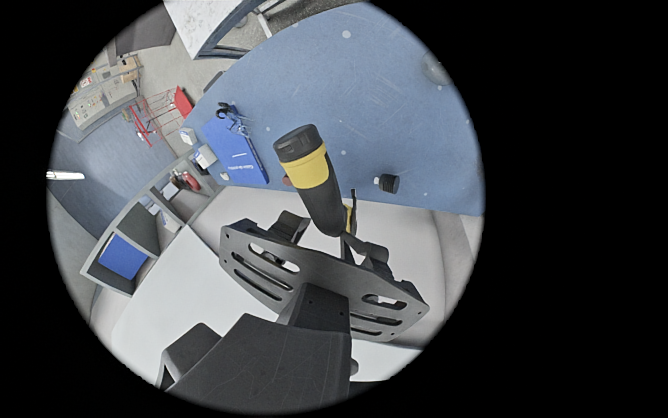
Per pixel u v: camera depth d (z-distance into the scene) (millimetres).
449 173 79
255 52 148
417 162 129
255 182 471
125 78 871
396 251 220
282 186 437
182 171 929
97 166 1315
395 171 176
